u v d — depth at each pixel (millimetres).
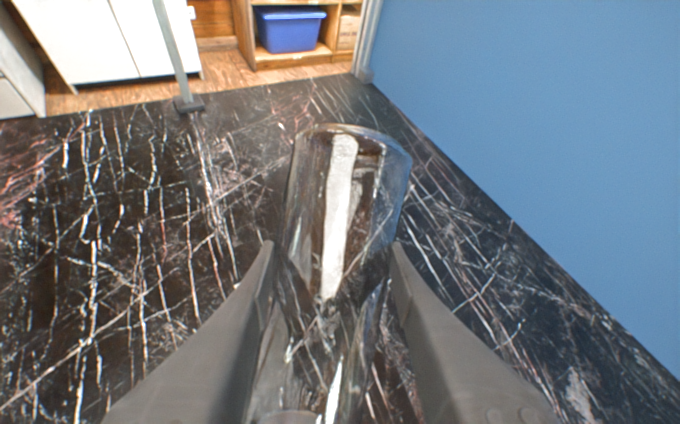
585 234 552
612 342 528
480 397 76
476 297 534
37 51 1948
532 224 635
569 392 461
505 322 514
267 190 596
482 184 709
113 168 562
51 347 380
